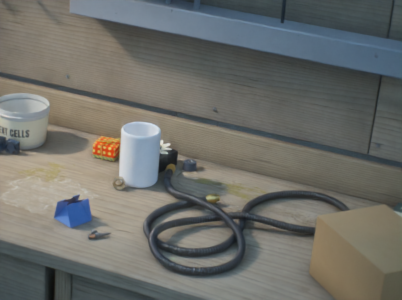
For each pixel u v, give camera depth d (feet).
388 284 5.354
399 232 5.767
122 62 7.571
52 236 6.241
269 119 7.262
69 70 7.786
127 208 6.685
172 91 7.493
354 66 6.598
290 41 6.710
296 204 6.953
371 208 6.035
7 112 7.285
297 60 7.005
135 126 7.059
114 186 6.919
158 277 5.883
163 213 6.644
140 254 6.121
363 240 5.639
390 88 6.813
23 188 6.838
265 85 7.174
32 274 6.271
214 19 6.870
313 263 5.992
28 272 6.278
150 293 5.865
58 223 6.408
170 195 6.924
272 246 6.354
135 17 7.106
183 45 7.314
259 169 7.366
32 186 6.878
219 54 7.226
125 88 7.646
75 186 6.934
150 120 7.579
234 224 6.357
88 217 6.459
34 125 7.364
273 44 6.767
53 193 6.804
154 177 7.010
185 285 5.824
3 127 7.368
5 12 7.820
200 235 6.413
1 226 6.308
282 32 6.709
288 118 7.199
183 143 7.540
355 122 7.006
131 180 6.956
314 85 7.025
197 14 6.906
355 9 6.704
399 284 5.395
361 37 6.662
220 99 7.359
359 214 5.945
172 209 6.689
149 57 7.463
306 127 7.169
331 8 6.767
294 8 6.871
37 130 7.406
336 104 7.013
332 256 5.781
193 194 6.968
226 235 6.442
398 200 7.019
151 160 6.918
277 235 6.499
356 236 5.678
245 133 7.346
